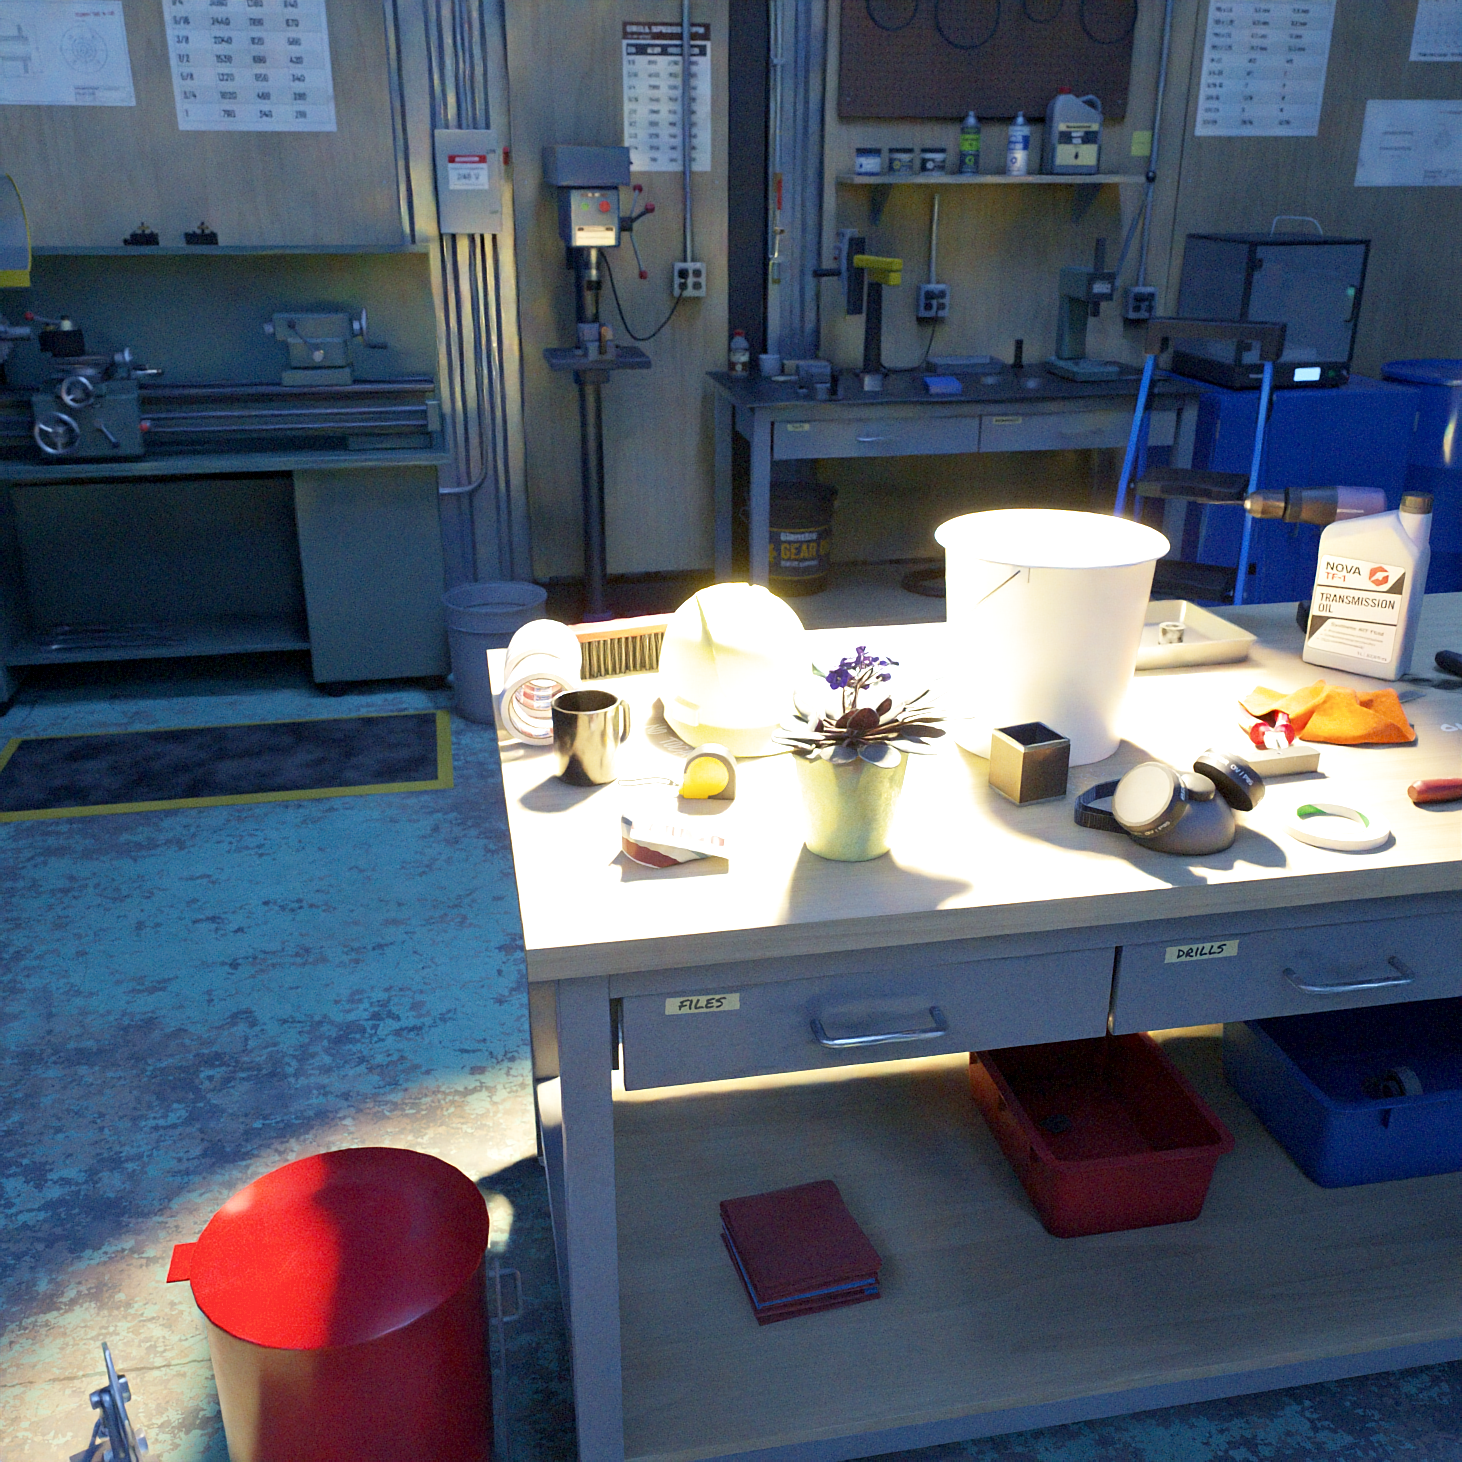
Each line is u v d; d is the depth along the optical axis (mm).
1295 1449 1939
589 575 4903
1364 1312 1897
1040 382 4631
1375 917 1606
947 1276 1952
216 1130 2557
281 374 4272
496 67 4596
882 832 1536
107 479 4732
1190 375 5163
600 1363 1613
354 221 4597
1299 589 5032
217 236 4427
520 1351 2090
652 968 1409
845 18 4643
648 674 2094
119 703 4514
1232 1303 1910
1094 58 4838
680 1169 2154
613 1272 1571
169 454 4331
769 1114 2278
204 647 4457
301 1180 1771
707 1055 1509
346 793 3882
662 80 4624
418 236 4730
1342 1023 2400
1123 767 1784
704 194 4773
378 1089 2669
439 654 4557
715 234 4826
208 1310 1584
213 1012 2905
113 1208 2370
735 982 1474
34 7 4228
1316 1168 2115
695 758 1672
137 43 4310
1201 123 5008
